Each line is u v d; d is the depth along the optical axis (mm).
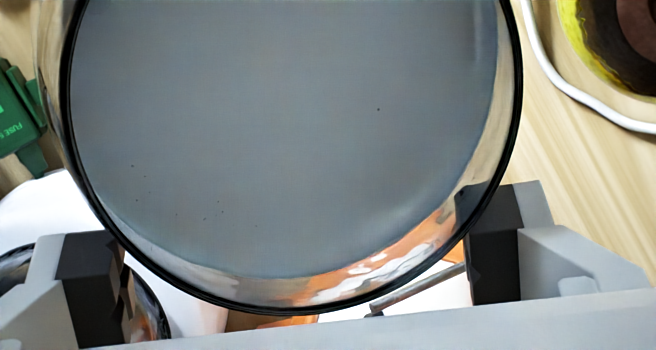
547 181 646
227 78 250
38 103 644
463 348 194
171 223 255
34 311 231
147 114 249
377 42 252
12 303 231
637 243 650
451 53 254
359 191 258
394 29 251
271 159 254
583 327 195
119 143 250
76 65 246
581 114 636
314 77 252
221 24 247
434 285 531
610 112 630
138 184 252
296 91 252
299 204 257
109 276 237
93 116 248
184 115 250
